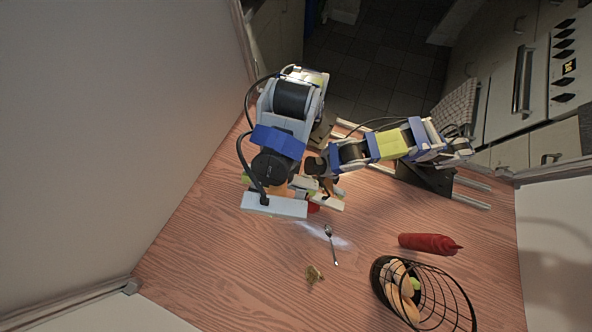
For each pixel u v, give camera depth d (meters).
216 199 0.663
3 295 0.351
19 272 0.352
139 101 0.401
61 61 0.291
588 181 0.535
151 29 0.375
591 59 0.761
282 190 0.245
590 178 0.534
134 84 0.381
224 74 0.615
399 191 0.670
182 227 0.627
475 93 1.224
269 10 1.125
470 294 0.554
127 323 0.454
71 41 0.292
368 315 0.532
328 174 0.460
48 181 0.328
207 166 0.713
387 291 0.479
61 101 0.304
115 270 0.524
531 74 0.929
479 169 0.681
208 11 0.476
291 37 1.564
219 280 0.567
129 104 0.386
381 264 0.575
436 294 0.552
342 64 2.032
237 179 0.691
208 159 0.714
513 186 0.676
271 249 0.598
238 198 0.663
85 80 0.318
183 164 0.597
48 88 0.290
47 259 0.376
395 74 1.966
